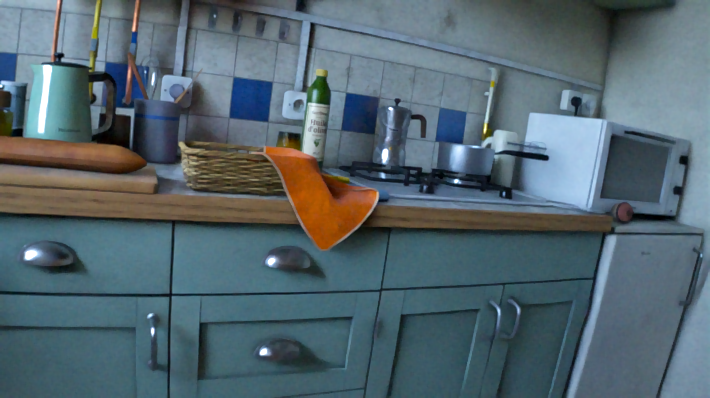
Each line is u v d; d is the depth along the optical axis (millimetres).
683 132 1722
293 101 1477
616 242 1376
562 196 1571
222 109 1431
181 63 1346
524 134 1924
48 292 809
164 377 928
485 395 1306
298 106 1501
